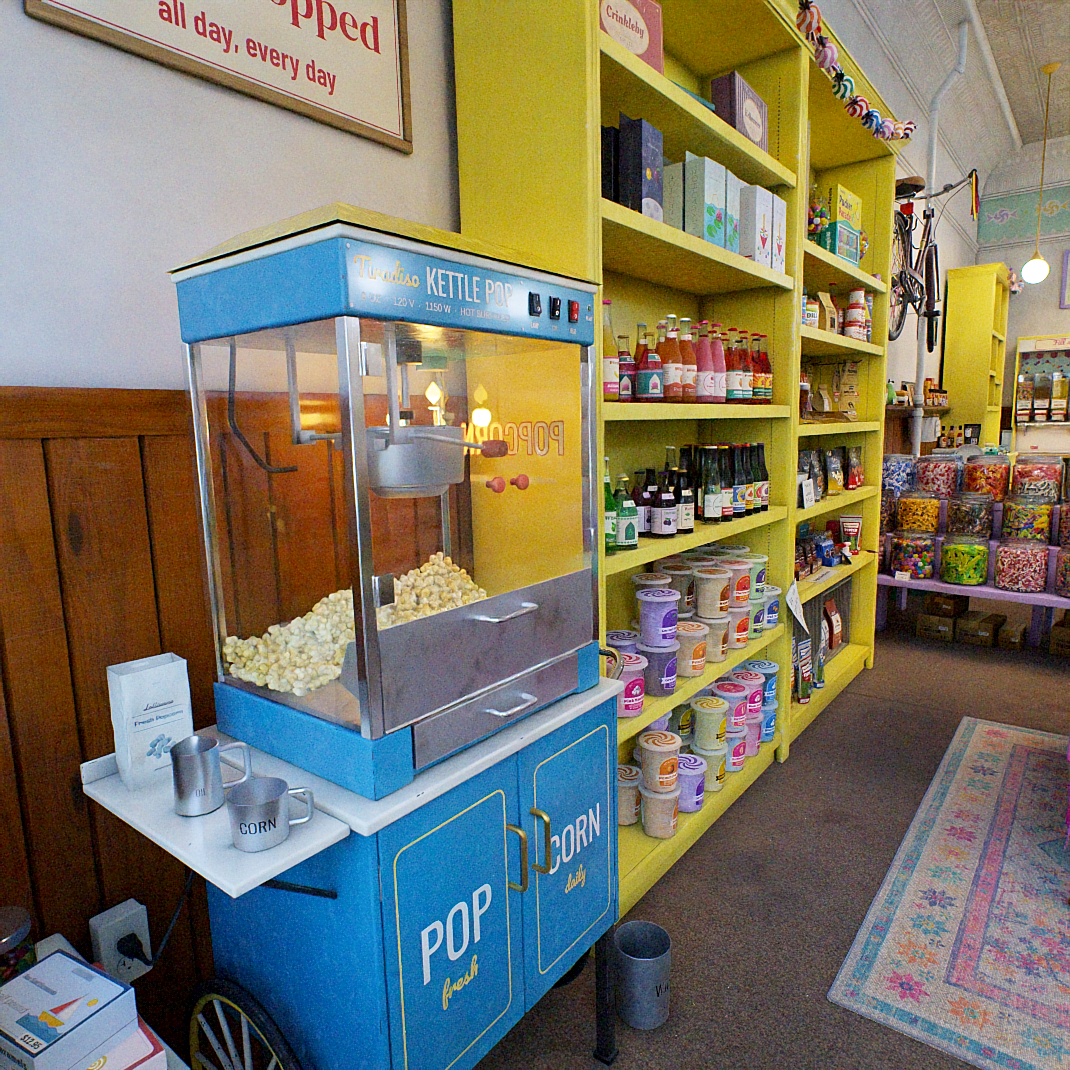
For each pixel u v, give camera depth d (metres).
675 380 1.918
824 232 2.935
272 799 0.927
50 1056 0.774
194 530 1.286
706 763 2.210
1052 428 7.594
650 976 1.538
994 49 5.291
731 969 1.727
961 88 5.740
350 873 0.961
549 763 1.229
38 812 1.126
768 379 2.425
